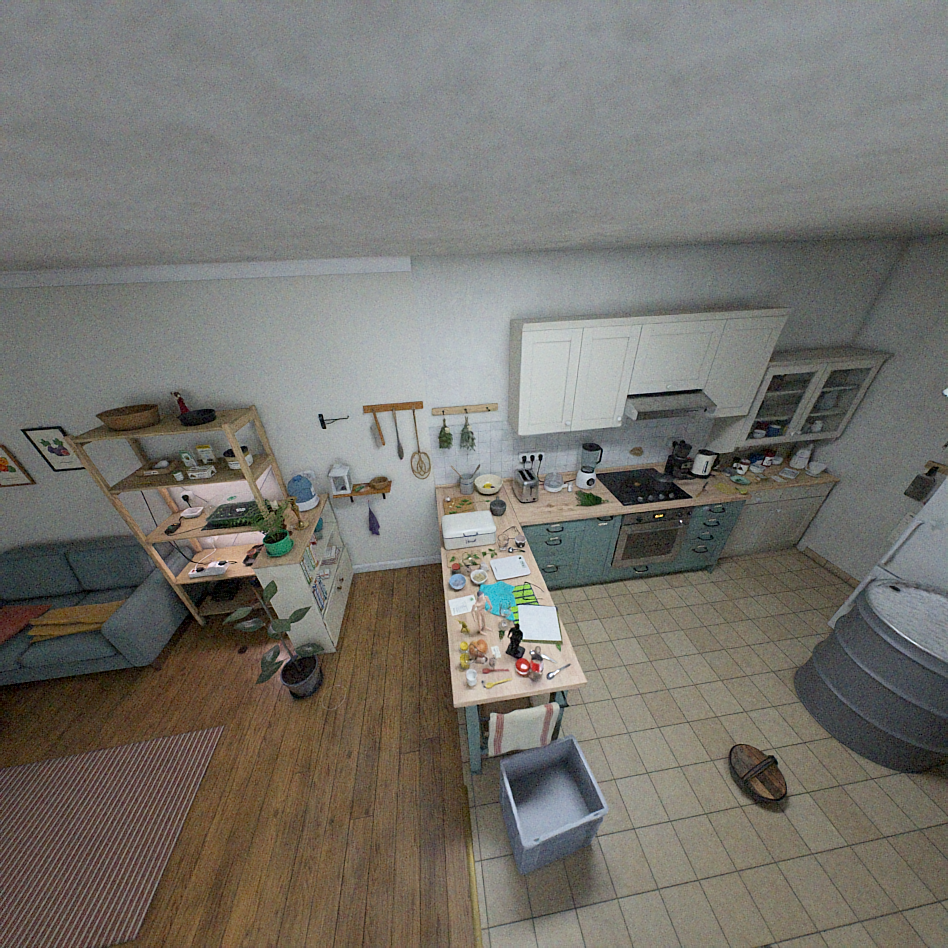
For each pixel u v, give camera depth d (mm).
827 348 2739
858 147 574
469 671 1465
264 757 2013
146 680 2455
